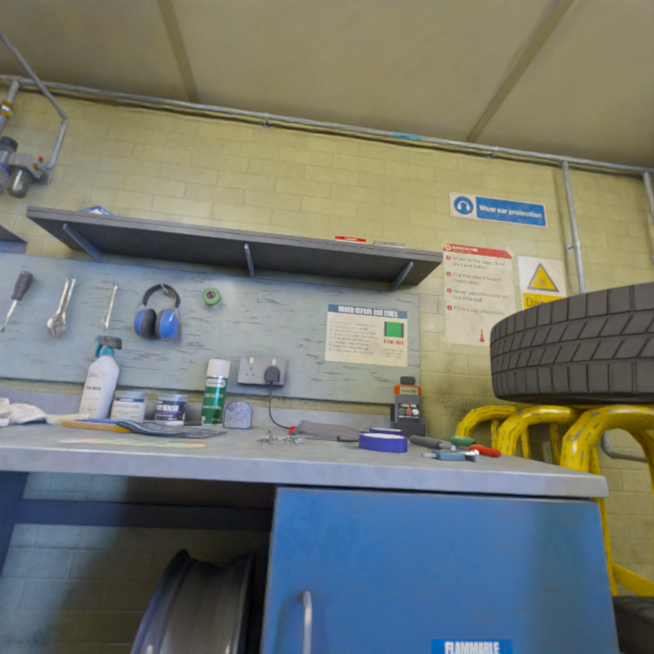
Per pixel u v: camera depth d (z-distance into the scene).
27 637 0.857
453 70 1.119
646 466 1.153
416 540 0.426
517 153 1.383
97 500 0.949
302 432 0.754
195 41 1.083
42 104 1.247
